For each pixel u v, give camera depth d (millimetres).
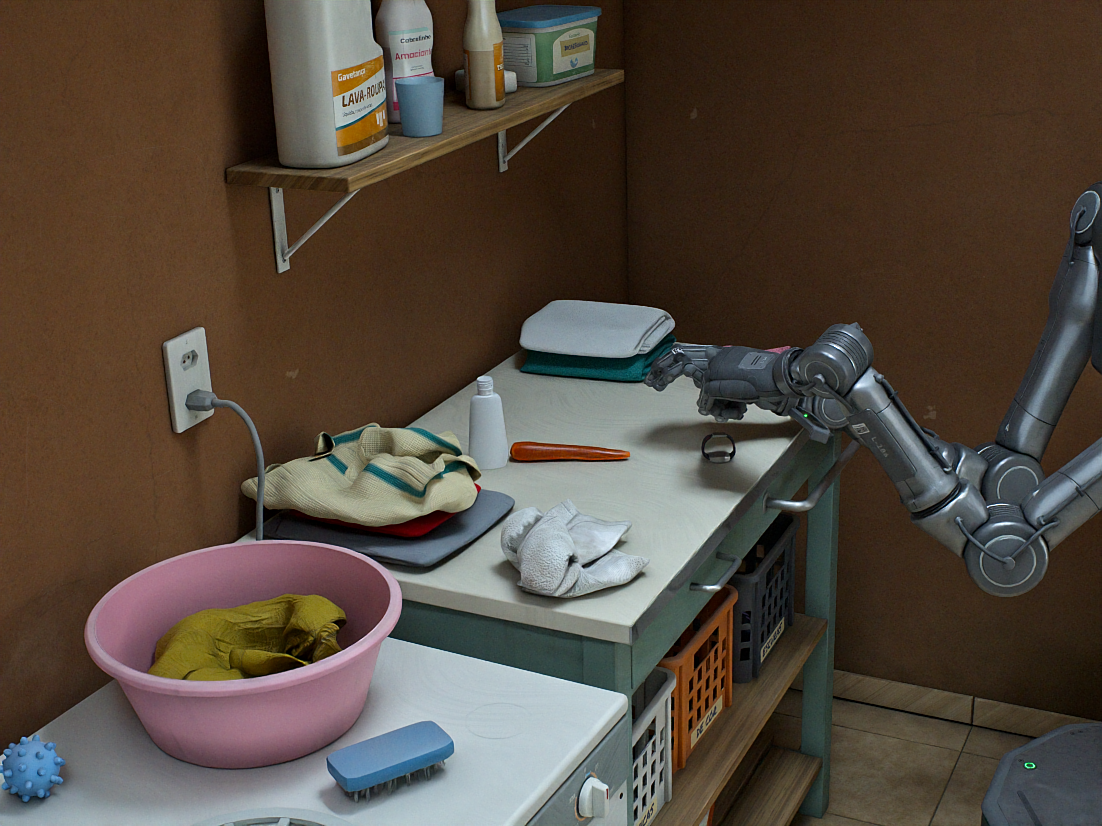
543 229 2846
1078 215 2396
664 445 2359
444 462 2058
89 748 1705
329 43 1917
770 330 3127
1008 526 1989
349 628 1833
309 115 1943
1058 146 2768
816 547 2760
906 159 2894
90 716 1766
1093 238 2350
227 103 1986
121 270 1848
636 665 1954
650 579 1956
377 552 2008
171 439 1971
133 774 1655
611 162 3079
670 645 2076
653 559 2007
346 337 2304
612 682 1905
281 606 1822
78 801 1612
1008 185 2829
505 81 2426
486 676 1820
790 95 2948
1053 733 2725
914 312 2986
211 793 1619
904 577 3182
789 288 3079
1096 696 3087
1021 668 3137
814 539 2756
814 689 2859
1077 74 2713
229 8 1964
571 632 1892
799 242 3038
